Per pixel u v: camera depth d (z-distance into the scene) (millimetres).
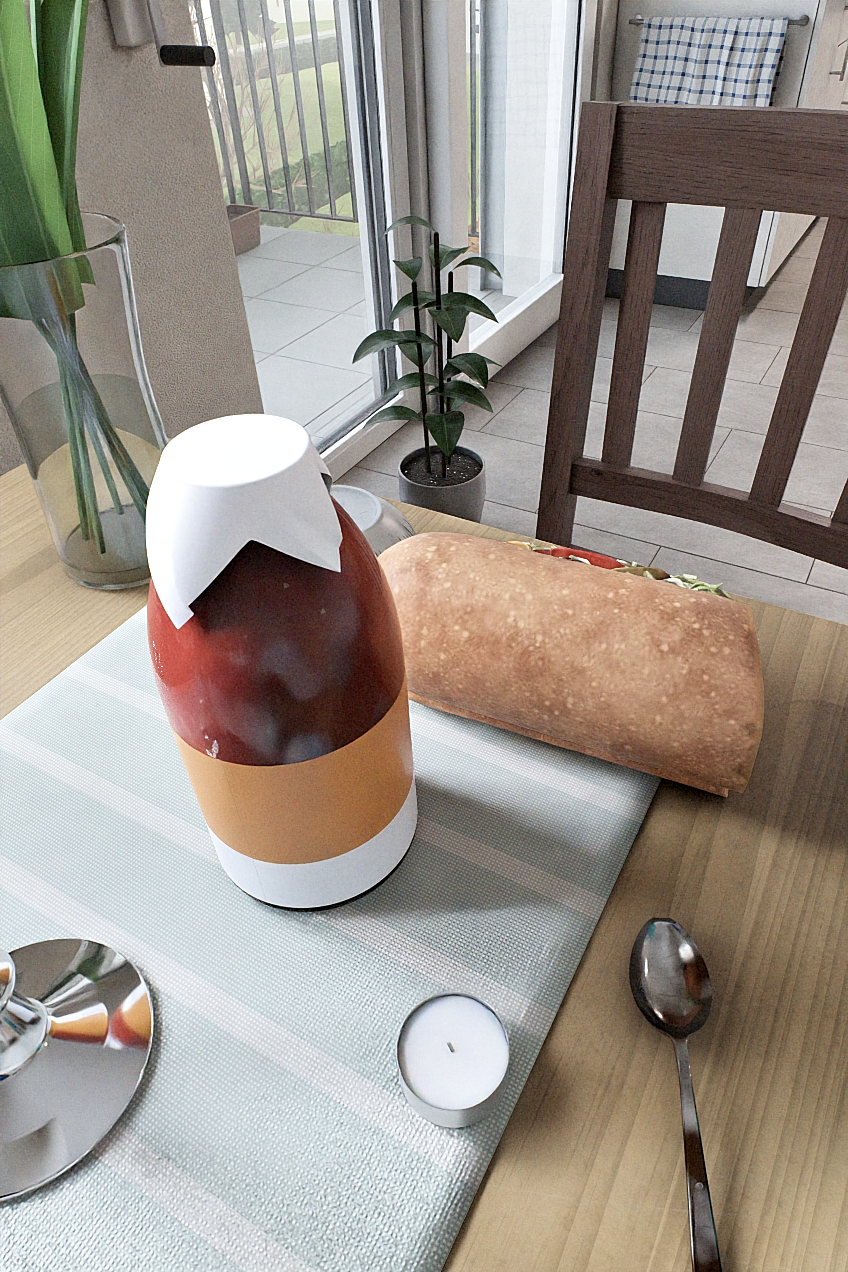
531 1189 258
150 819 370
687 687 327
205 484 226
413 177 1935
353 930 325
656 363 2504
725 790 353
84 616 484
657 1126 270
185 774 389
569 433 919
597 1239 247
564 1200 255
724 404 2281
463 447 1809
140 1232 253
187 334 1355
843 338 2588
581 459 946
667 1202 254
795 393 795
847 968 307
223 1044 294
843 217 707
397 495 1991
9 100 340
